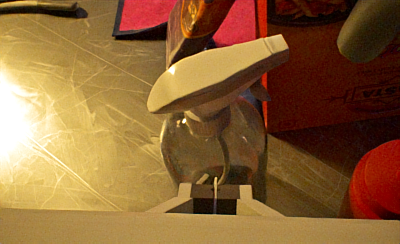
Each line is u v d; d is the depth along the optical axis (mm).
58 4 611
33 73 589
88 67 585
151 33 596
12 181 534
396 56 434
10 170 540
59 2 613
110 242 173
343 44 69
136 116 552
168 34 549
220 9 452
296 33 394
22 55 601
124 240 174
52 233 177
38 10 627
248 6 592
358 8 61
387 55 431
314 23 386
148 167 526
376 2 55
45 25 616
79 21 614
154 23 597
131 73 576
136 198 513
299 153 516
